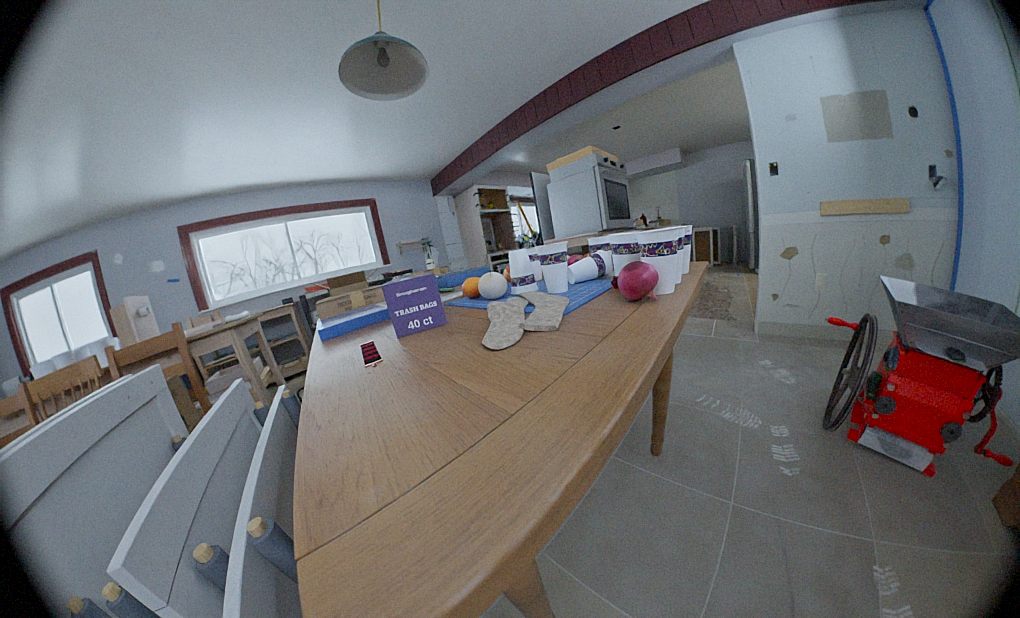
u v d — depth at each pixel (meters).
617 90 1.628
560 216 2.343
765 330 1.434
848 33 0.484
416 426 0.175
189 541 0.100
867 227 0.819
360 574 0.070
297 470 0.130
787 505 0.463
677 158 3.874
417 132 2.241
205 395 0.660
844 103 0.691
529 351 0.281
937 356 0.271
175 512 0.102
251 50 0.680
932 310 0.255
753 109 1.077
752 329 1.552
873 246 0.816
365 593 0.062
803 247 1.135
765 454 0.657
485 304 0.585
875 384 0.473
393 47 0.746
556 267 0.537
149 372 0.238
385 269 3.429
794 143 0.988
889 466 0.355
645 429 0.970
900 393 0.362
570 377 0.211
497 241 4.691
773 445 0.675
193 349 0.702
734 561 0.397
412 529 0.093
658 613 0.350
